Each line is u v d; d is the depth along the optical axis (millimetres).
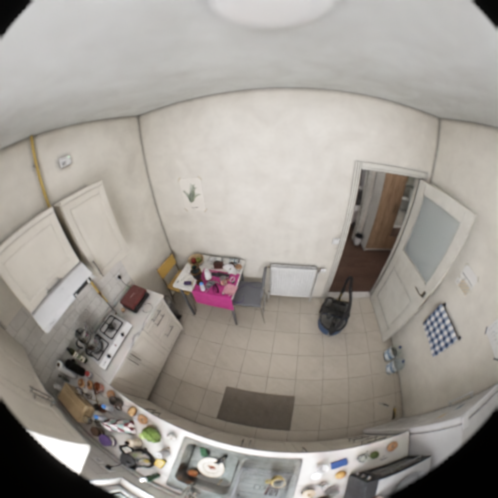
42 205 690
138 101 1039
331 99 1226
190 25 296
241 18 245
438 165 1111
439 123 947
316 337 1899
